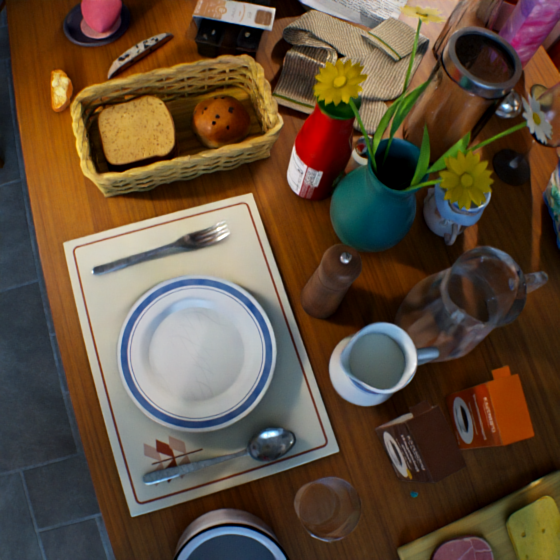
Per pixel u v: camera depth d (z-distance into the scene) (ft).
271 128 2.759
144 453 2.363
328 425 2.481
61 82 2.802
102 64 2.953
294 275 2.693
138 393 2.376
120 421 2.393
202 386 2.455
